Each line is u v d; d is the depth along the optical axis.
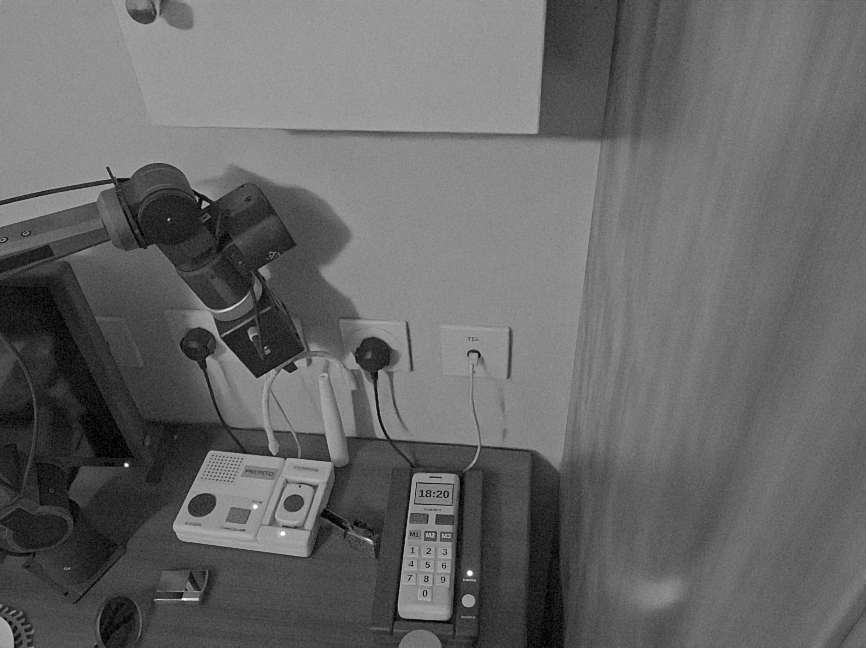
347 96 0.527
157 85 0.541
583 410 0.701
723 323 0.229
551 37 0.615
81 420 0.843
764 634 0.178
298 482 0.911
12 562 0.874
